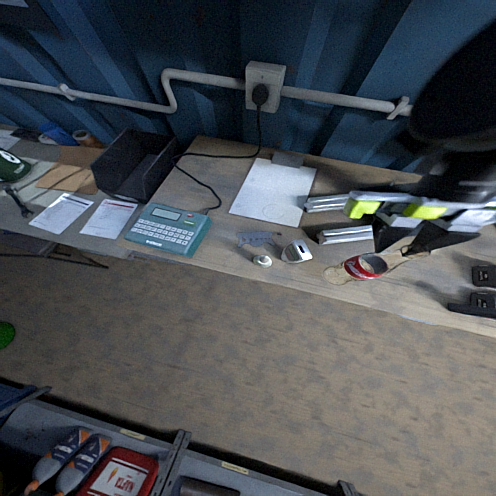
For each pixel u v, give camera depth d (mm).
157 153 697
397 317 1171
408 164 487
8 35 420
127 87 482
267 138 513
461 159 118
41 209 615
